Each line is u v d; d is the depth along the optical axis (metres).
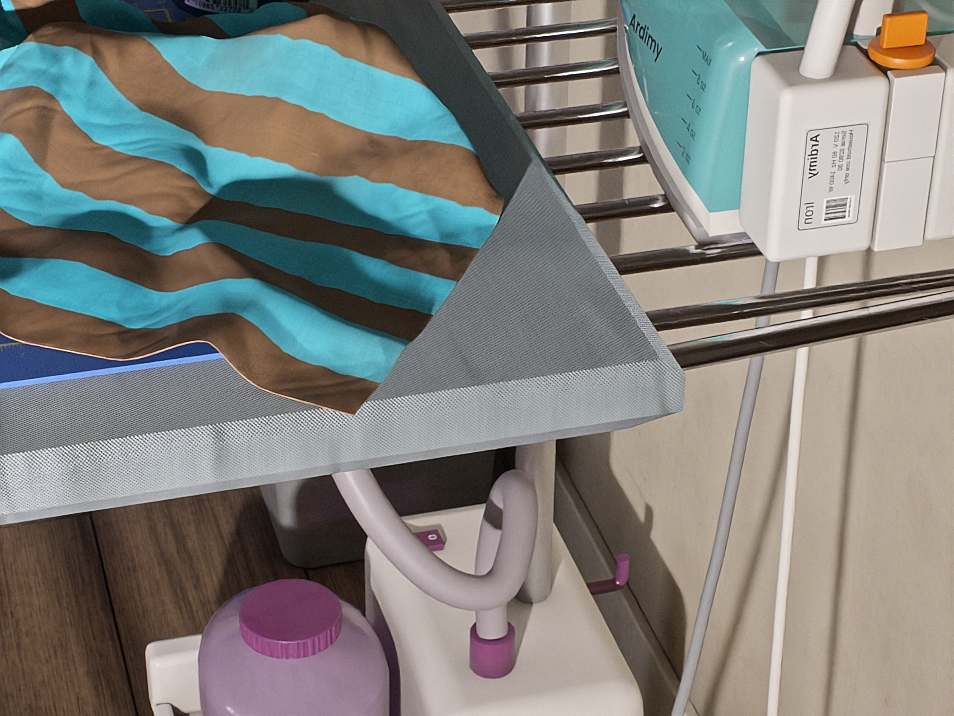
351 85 0.841
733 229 0.821
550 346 0.749
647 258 0.824
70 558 2.095
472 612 1.625
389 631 1.663
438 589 1.342
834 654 1.493
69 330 0.745
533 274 0.788
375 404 0.720
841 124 0.767
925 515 1.323
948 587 1.306
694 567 1.752
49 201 0.810
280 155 0.833
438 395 0.725
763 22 0.800
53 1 0.897
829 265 1.411
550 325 0.760
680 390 0.749
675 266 0.829
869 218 0.791
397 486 2.052
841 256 1.390
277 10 0.899
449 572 1.345
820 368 1.448
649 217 1.739
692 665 1.253
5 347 0.740
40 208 0.806
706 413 1.674
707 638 1.745
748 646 1.656
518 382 0.732
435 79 0.919
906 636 1.374
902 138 0.777
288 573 2.080
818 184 0.777
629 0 0.903
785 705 1.597
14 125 0.805
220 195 0.826
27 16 0.893
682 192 0.844
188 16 0.963
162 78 0.852
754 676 1.652
